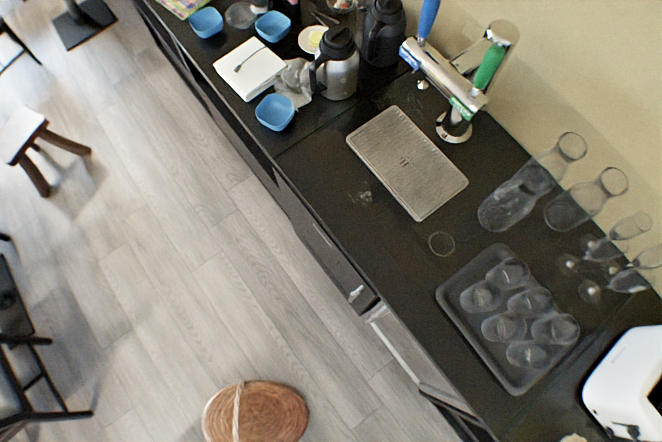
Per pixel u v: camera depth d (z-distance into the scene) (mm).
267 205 1969
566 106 866
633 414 687
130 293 1815
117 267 1856
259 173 1675
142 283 1832
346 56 967
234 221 1939
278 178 1138
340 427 1637
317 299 1816
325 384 1695
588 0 662
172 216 1945
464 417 1089
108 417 1628
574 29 727
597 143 852
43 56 2305
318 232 1131
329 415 1652
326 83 1047
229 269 1859
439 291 915
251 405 1653
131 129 2113
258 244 1901
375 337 1762
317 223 1044
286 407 1650
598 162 881
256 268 1862
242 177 2019
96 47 2318
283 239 1911
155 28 1669
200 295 1817
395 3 984
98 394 1660
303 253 1888
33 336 1736
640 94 689
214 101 1535
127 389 1671
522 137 1056
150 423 1626
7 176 2018
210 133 2104
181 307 1798
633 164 798
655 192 786
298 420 1625
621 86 715
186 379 1693
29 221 1930
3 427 1091
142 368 1704
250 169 1857
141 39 2333
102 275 1842
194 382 1689
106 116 2143
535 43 830
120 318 1776
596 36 696
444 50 1102
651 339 774
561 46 779
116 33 2355
